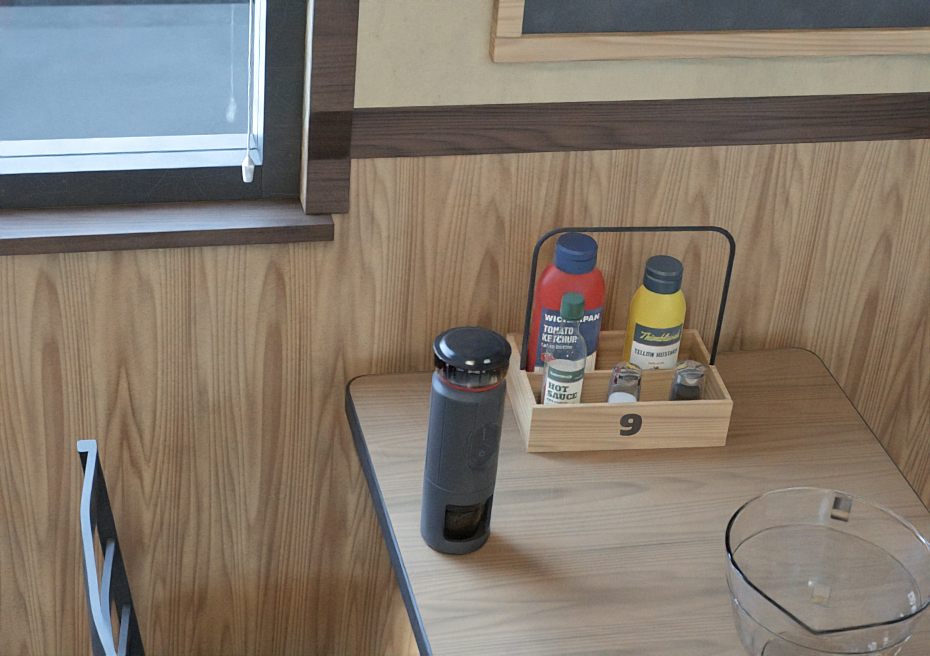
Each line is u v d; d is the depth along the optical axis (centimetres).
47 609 226.5
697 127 209.6
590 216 213.7
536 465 200.6
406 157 203.4
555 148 206.6
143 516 222.1
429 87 199.3
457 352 174.0
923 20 208.3
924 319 234.8
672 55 201.7
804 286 227.1
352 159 201.9
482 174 207.0
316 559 232.5
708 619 180.9
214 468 220.7
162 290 205.3
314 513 228.3
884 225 224.8
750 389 217.3
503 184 208.4
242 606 233.8
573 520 192.8
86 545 170.3
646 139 208.9
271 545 229.5
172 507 222.4
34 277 200.5
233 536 227.2
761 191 217.6
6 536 218.9
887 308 232.3
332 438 222.5
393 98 199.0
